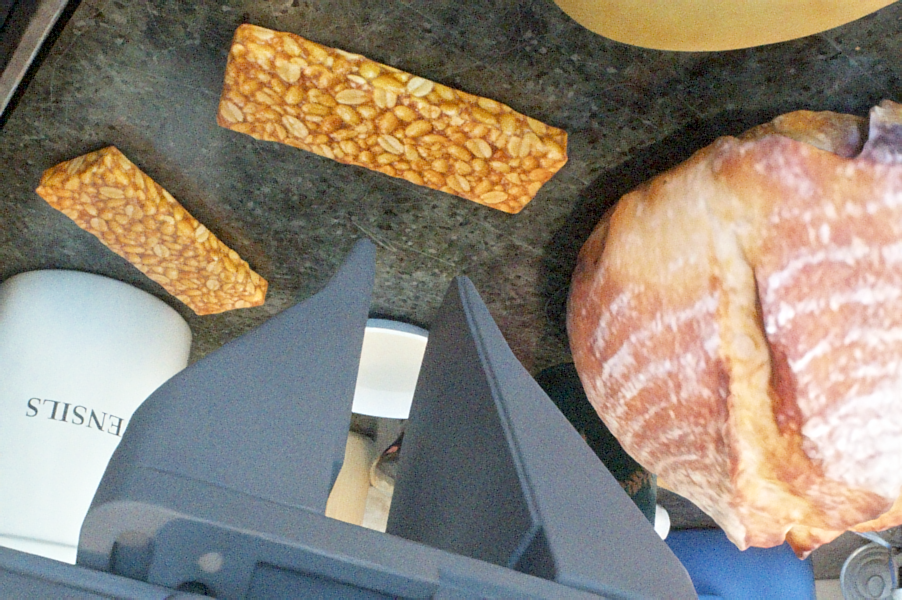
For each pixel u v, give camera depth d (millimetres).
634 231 256
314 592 74
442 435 120
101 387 379
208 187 306
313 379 87
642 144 257
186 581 69
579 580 82
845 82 209
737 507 310
